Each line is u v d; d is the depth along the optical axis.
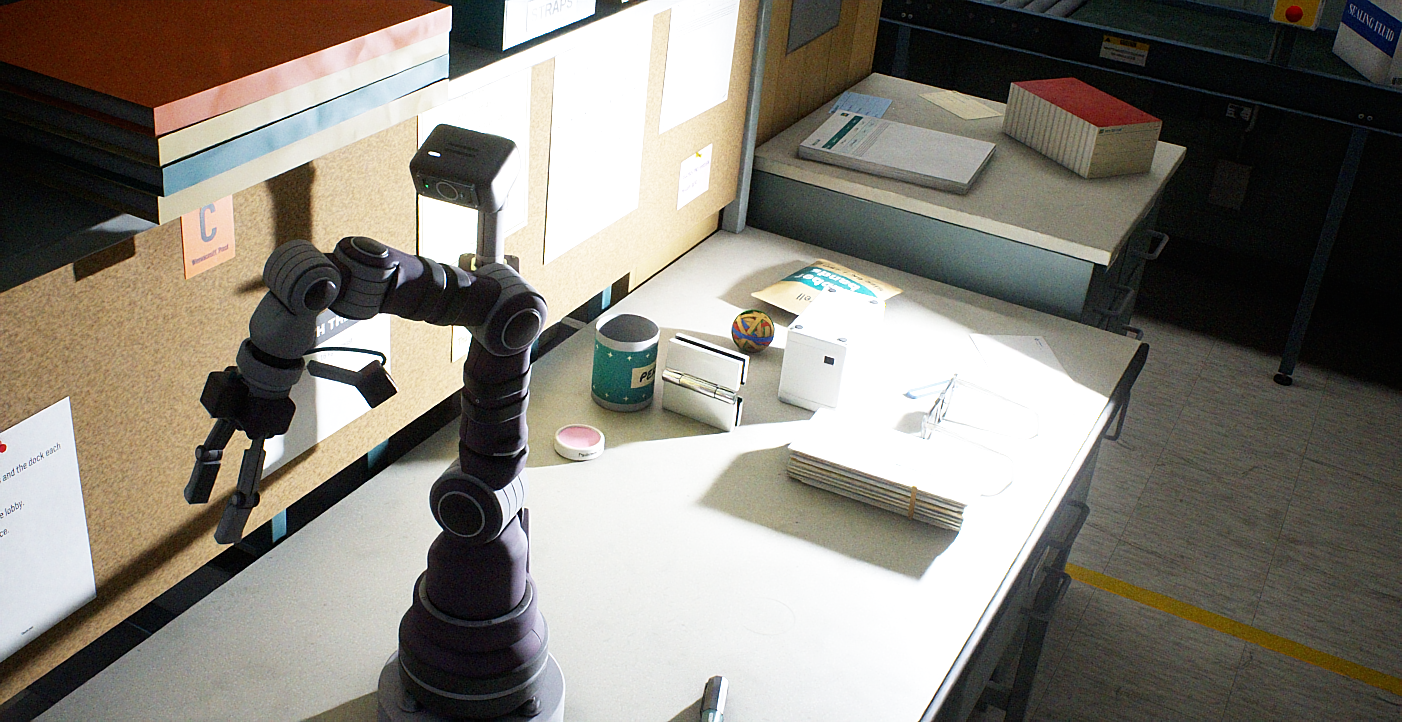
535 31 1.294
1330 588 3.167
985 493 1.813
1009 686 2.803
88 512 1.301
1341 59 3.888
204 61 0.953
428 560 1.289
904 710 1.455
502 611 1.290
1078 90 2.616
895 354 2.114
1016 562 1.691
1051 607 1.979
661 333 2.112
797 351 1.926
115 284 1.251
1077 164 2.502
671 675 1.473
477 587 1.268
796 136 2.552
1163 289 4.464
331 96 1.017
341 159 1.475
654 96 2.047
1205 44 3.901
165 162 0.892
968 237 2.325
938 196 2.362
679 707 1.433
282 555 1.590
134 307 1.279
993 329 2.210
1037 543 1.736
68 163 0.930
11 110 0.948
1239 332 4.245
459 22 1.268
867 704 1.458
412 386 1.714
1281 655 2.950
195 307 1.348
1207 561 3.220
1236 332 4.243
